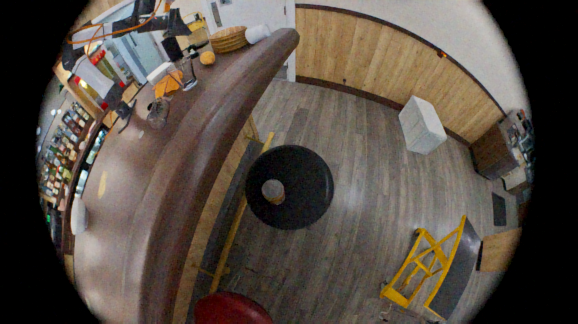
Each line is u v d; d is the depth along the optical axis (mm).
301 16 1124
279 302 811
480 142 1016
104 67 712
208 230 951
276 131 1587
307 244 1058
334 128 1579
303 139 1525
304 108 1735
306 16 1110
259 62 352
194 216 225
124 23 116
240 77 310
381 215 1112
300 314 741
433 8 391
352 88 1765
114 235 157
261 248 1055
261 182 544
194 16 1165
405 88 1388
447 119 1321
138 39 1262
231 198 1256
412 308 540
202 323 254
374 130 1554
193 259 767
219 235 1103
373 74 1461
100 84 182
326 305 770
